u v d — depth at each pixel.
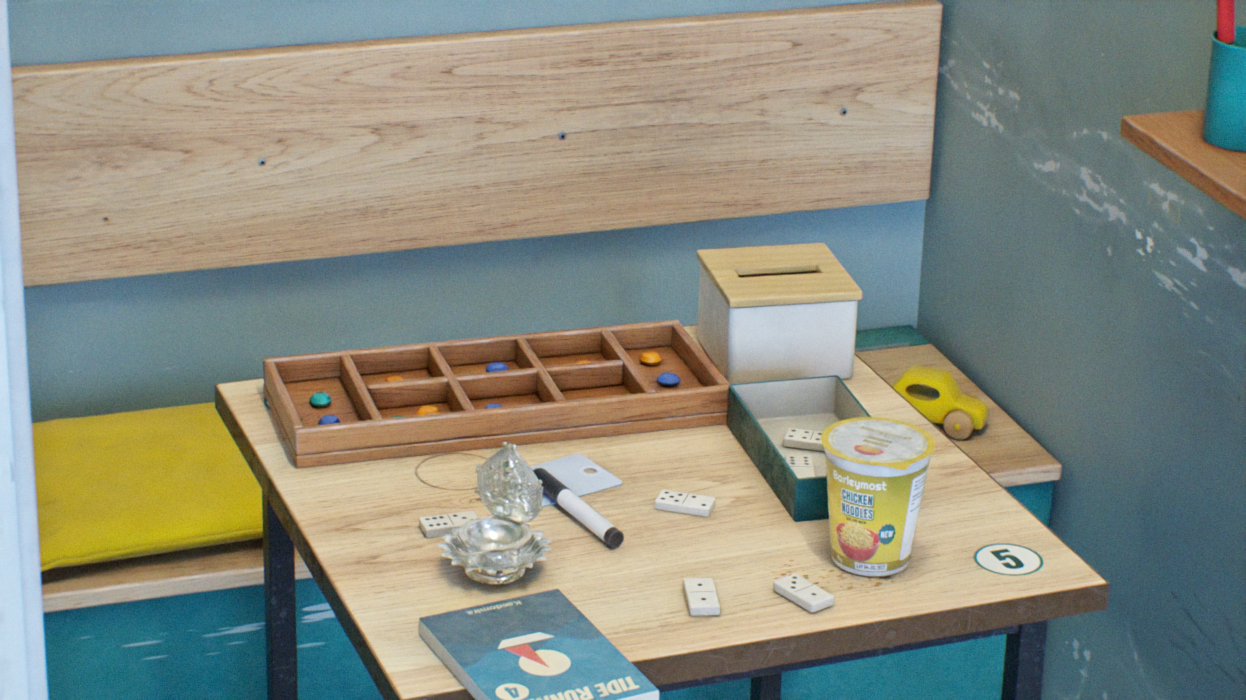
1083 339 3.108
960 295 3.400
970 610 2.285
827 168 3.371
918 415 2.616
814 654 2.246
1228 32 2.558
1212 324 2.838
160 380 3.237
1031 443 3.212
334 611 2.294
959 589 2.307
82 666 2.889
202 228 3.149
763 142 3.331
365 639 2.210
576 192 3.279
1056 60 3.101
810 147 3.353
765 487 2.471
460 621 2.207
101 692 2.907
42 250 3.100
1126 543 3.060
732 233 3.400
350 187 3.187
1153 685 3.034
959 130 3.356
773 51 3.291
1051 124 3.128
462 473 2.482
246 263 3.182
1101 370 3.075
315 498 2.430
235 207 3.153
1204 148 2.578
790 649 2.236
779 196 3.365
